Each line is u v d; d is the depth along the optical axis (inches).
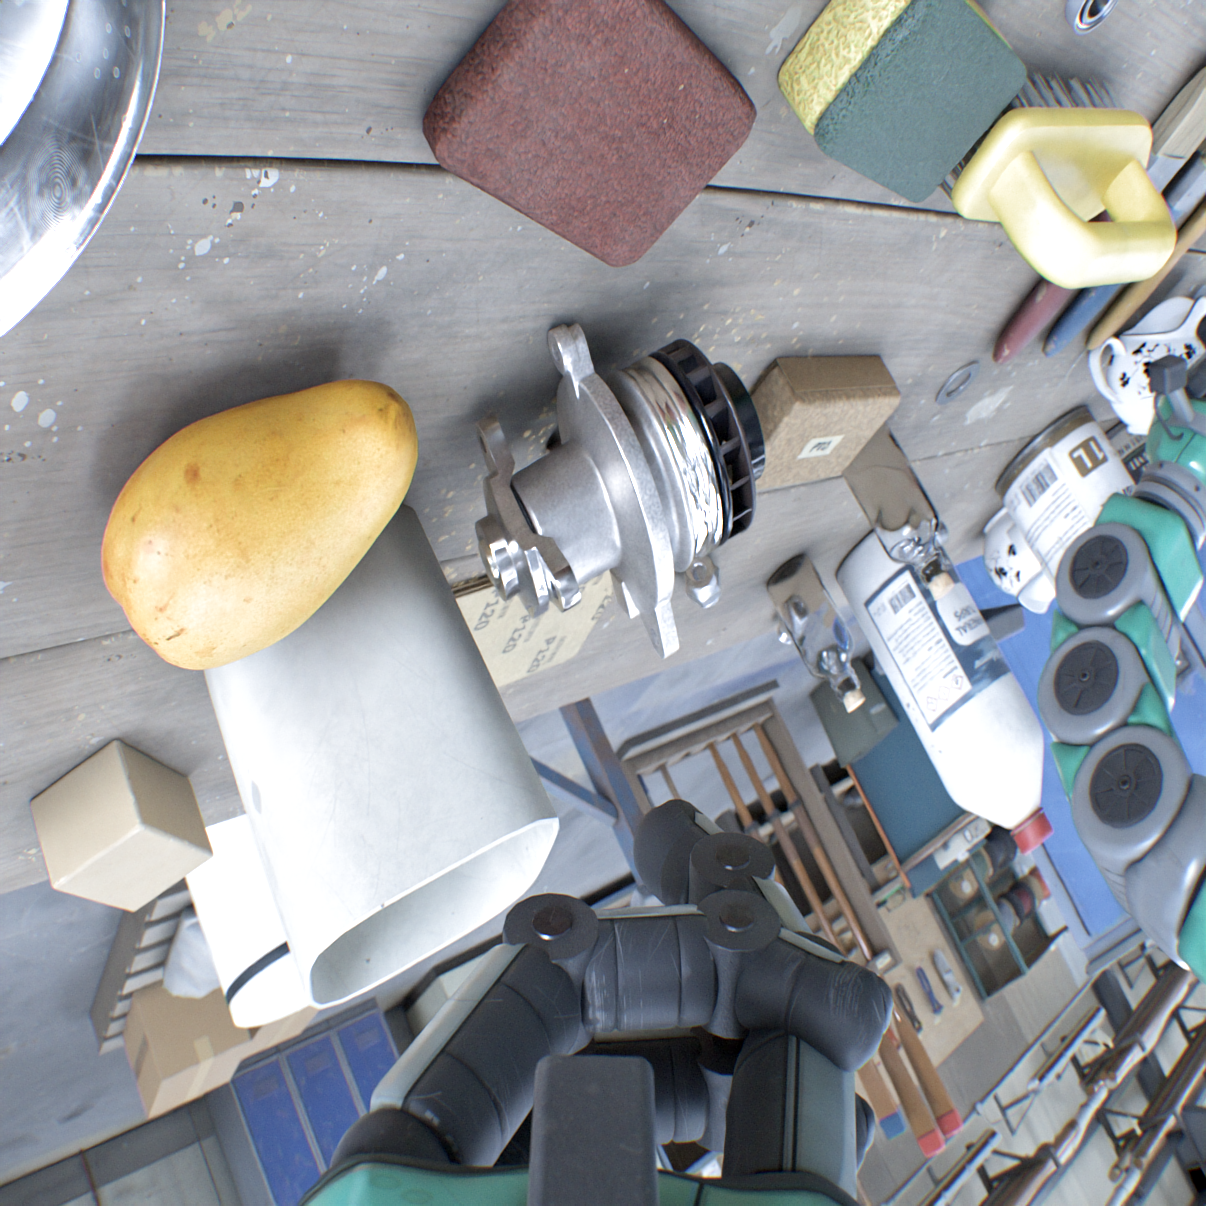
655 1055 8.02
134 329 12.55
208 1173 205.64
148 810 19.25
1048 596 45.55
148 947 117.91
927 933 344.53
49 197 9.05
